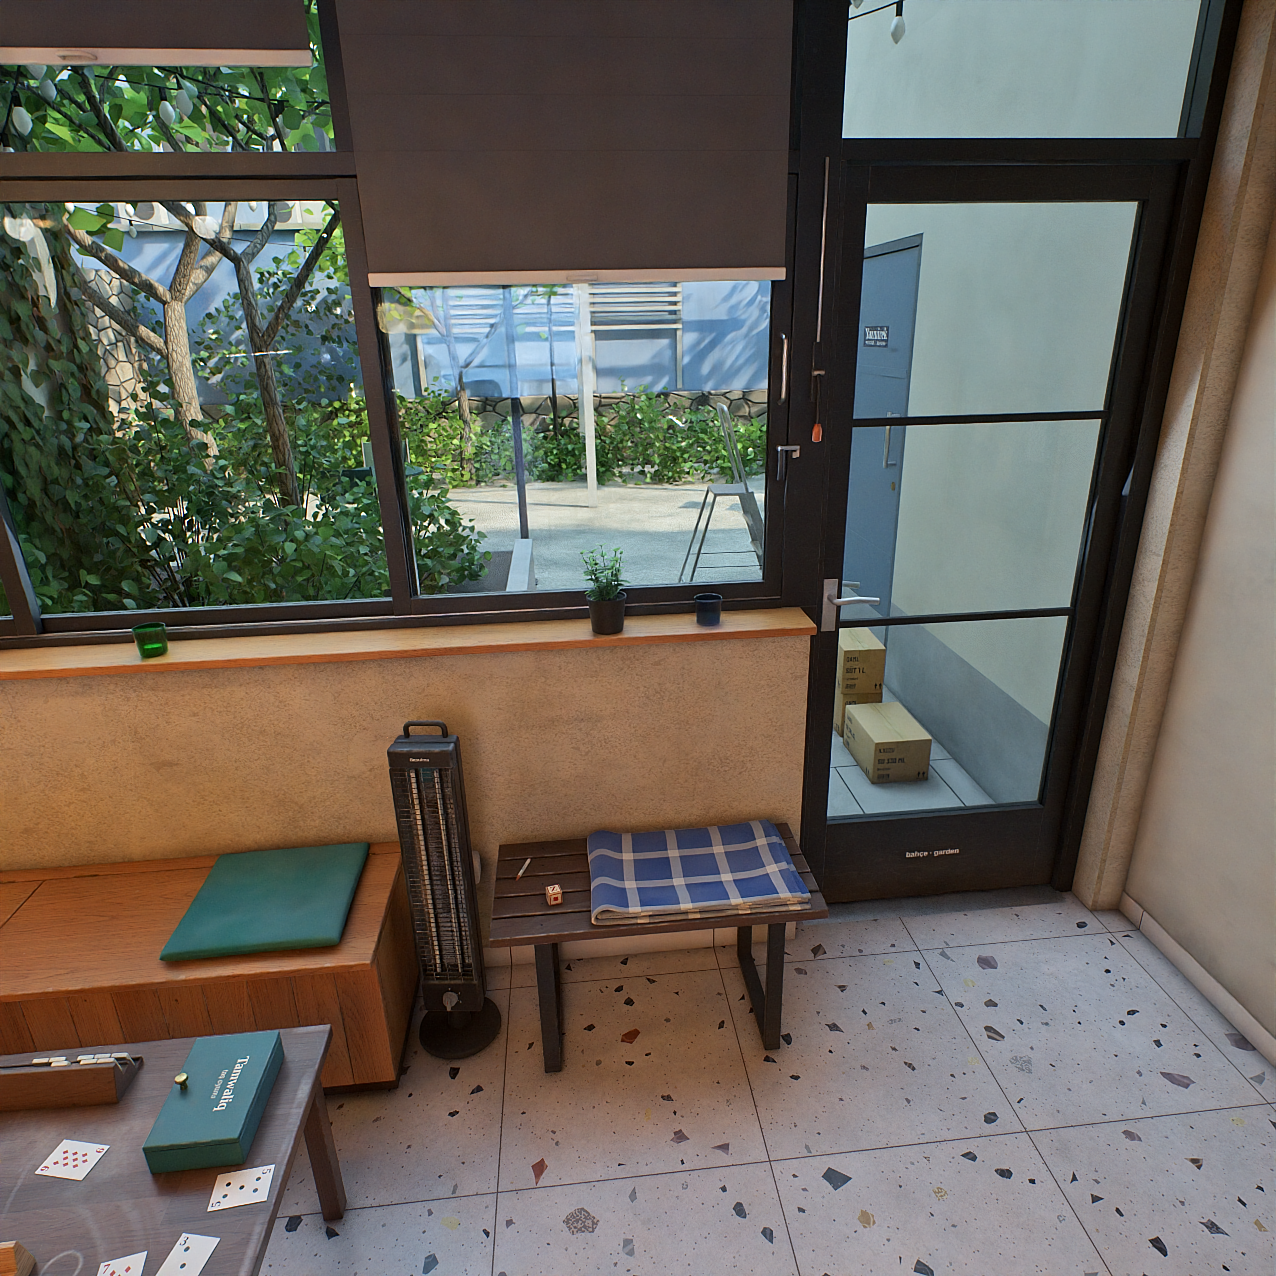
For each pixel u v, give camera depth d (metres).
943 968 2.392
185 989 1.835
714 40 1.722
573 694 2.166
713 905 1.953
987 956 2.434
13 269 3.675
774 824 2.316
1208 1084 2.013
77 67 3.057
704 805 2.326
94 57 1.608
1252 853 2.091
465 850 1.991
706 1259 1.658
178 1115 1.394
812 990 2.323
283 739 2.125
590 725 2.202
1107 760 2.484
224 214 7.696
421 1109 1.992
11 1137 1.429
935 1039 2.156
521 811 2.271
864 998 2.292
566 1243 1.692
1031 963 2.404
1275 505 1.966
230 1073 1.471
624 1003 2.293
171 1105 1.412
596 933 1.926
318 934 1.853
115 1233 1.271
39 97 3.391
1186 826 2.314
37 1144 1.415
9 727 2.038
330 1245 1.698
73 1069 1.474
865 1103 1.983
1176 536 2.189
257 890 1.991
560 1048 2.135
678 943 2.477
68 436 3.937
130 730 2.073
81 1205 1.314
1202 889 2.267
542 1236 1.706
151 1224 1.283
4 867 2.168
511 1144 1.901
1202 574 2.204
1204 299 2.017
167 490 4.197
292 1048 1.595
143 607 4.504
